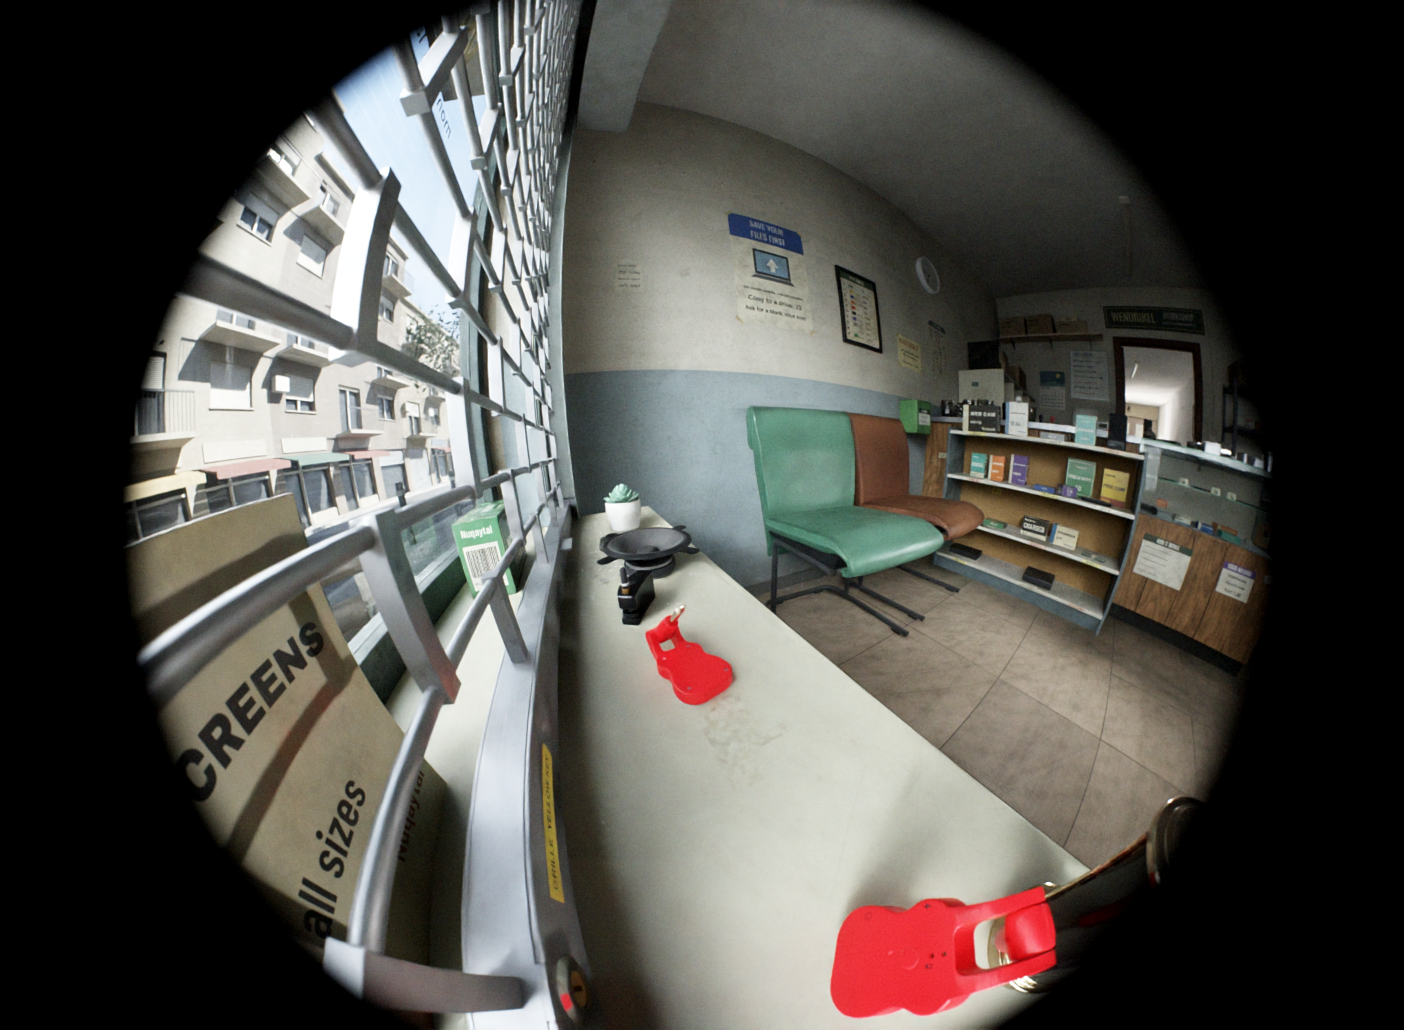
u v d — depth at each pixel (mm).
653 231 850
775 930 62
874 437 1315
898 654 945
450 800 110
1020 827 63
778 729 182
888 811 109
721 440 1209
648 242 862
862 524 893
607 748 172
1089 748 298
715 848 107
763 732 182
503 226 160
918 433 1619
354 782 54
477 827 72
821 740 168
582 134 561
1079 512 835
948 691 722
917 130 480
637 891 83
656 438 1110
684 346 1046
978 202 801
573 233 753
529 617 243
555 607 308
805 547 953
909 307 1421
